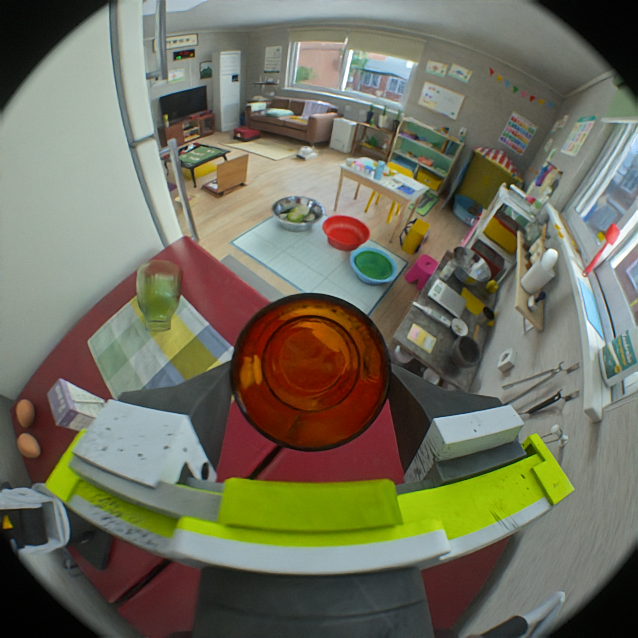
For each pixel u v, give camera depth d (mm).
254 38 2232
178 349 331
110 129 218
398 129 2472
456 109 1967
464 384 937
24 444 140
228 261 462
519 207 995
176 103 2439
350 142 3033
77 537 103
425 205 2616
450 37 1125
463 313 1150
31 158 113
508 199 980
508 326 923
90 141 200
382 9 916
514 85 1223
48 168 156
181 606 123
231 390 114
